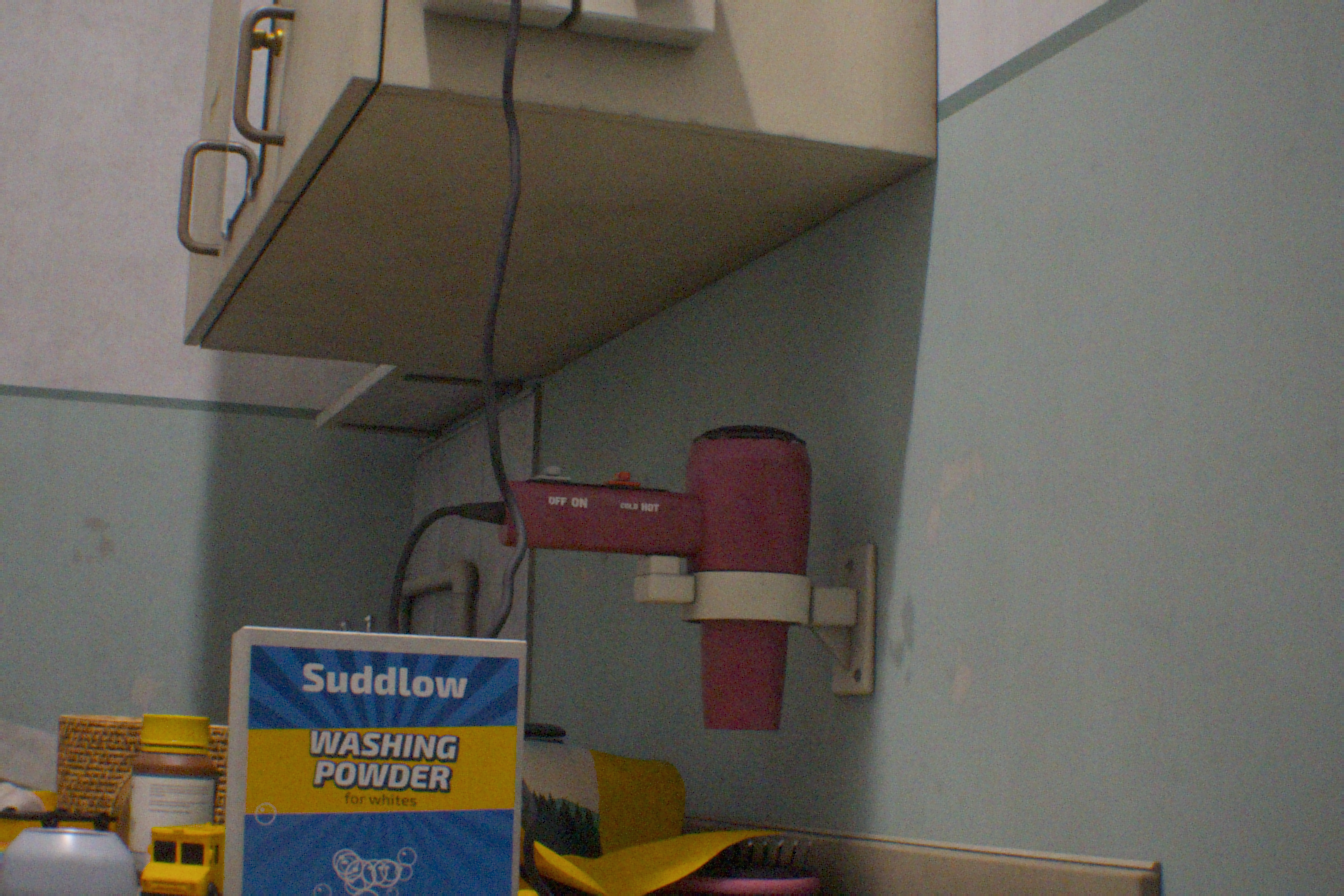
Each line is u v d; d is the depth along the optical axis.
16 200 2.523
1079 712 1.075
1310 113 0.910
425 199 1.425
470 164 1.334
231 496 2.573
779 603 1.288
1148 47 1.051
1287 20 0.930
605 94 1.215
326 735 0.897
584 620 1.932
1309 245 0.907
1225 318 0.970
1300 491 0.903
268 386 2.606
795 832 1.392
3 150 2.524
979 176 1.231
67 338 2.526
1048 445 1.130
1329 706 0.868
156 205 2.584
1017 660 1.144
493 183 1.379
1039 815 1.105
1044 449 1.134
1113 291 1.073
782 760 1.455
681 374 1.723
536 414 2.128
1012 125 1.194
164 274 2.577
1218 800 0.944
